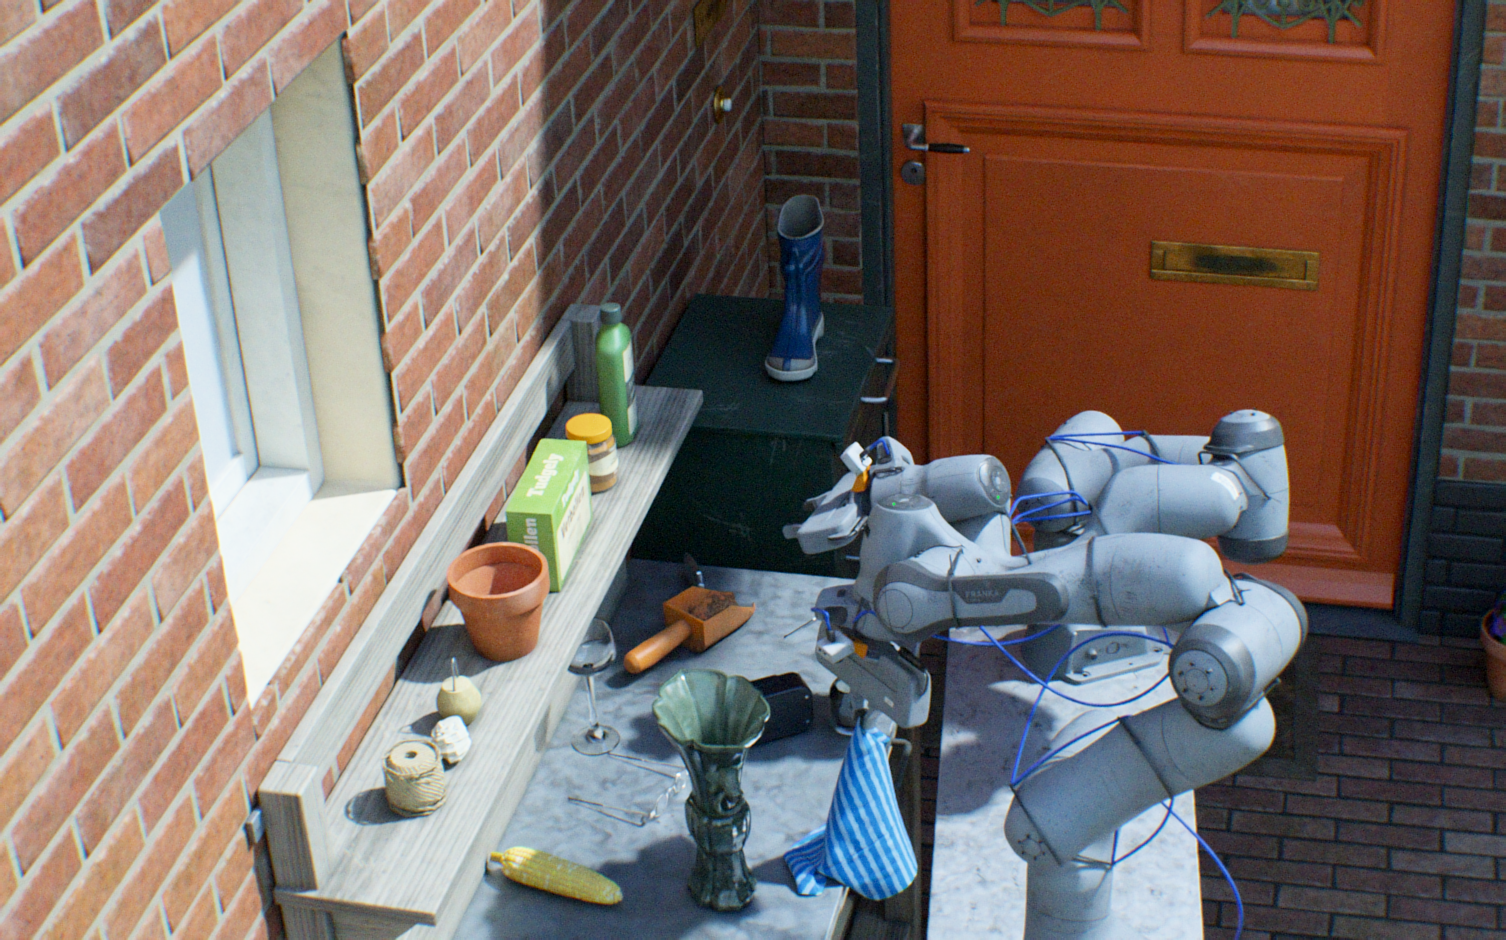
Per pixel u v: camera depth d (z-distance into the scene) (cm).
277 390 298.3
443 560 313.8
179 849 248.3
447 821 280.9
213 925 257.6
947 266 499.2
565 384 368.2
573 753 345.2
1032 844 286.7
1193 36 461.5
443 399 316.0
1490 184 453.8
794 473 396.5
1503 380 473.6
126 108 224.8
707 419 395.9
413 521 309.0
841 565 409.3
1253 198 477.0
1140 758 282.6
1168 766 280.4
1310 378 494.1
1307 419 499.0
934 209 492.3
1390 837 451.1
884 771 315.2
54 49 210.1
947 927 324.4
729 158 459.5
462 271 319.3
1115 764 284.8
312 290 294.5
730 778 302.6
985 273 499.6
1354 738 478.3
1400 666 498.6
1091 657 370.8
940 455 521.6
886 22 471.5
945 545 296.3
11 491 209.1
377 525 298.6
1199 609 274.7
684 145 426.1
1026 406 513.1
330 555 293.2
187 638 246.6
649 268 410.9
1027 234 492.8
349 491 306.2
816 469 395.2
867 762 312.7
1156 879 330.7
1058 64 471.9
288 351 294.9
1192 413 504.6
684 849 325.7
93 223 219.9
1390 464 499.0
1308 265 480.9
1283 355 492.9
